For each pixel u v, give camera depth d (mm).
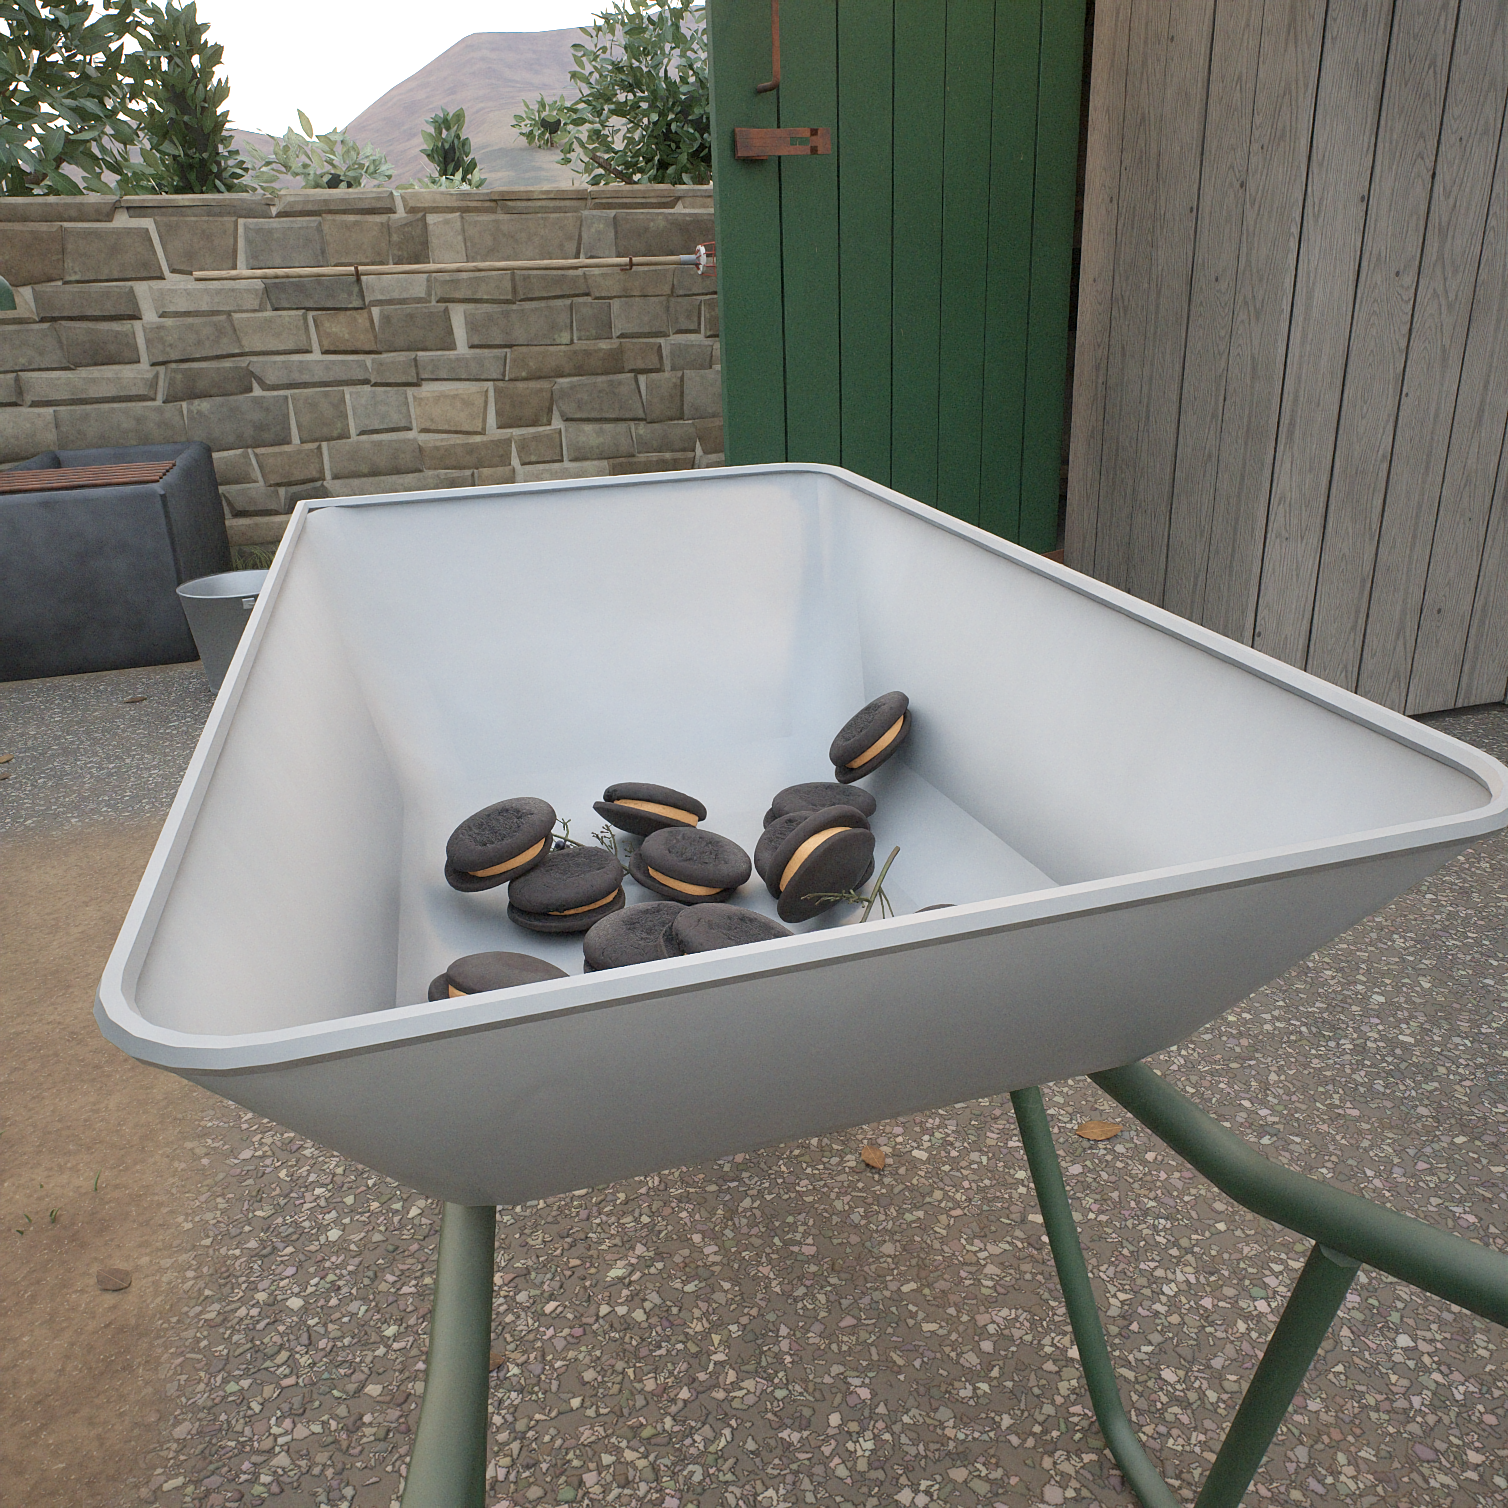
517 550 1270
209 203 3705
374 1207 1237
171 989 506
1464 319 2096
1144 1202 1206
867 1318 1084
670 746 1197
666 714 1213
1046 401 2589
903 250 2233
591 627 1243
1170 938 566
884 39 2084
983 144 2289
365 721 1072
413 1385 1035
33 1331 1103
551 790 1151
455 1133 525
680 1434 982
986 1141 1298
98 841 2092
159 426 3871
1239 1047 1437
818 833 880
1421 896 1757
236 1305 1123
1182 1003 648
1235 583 2193
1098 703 889
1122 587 2544
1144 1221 1182
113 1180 1288
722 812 1140
